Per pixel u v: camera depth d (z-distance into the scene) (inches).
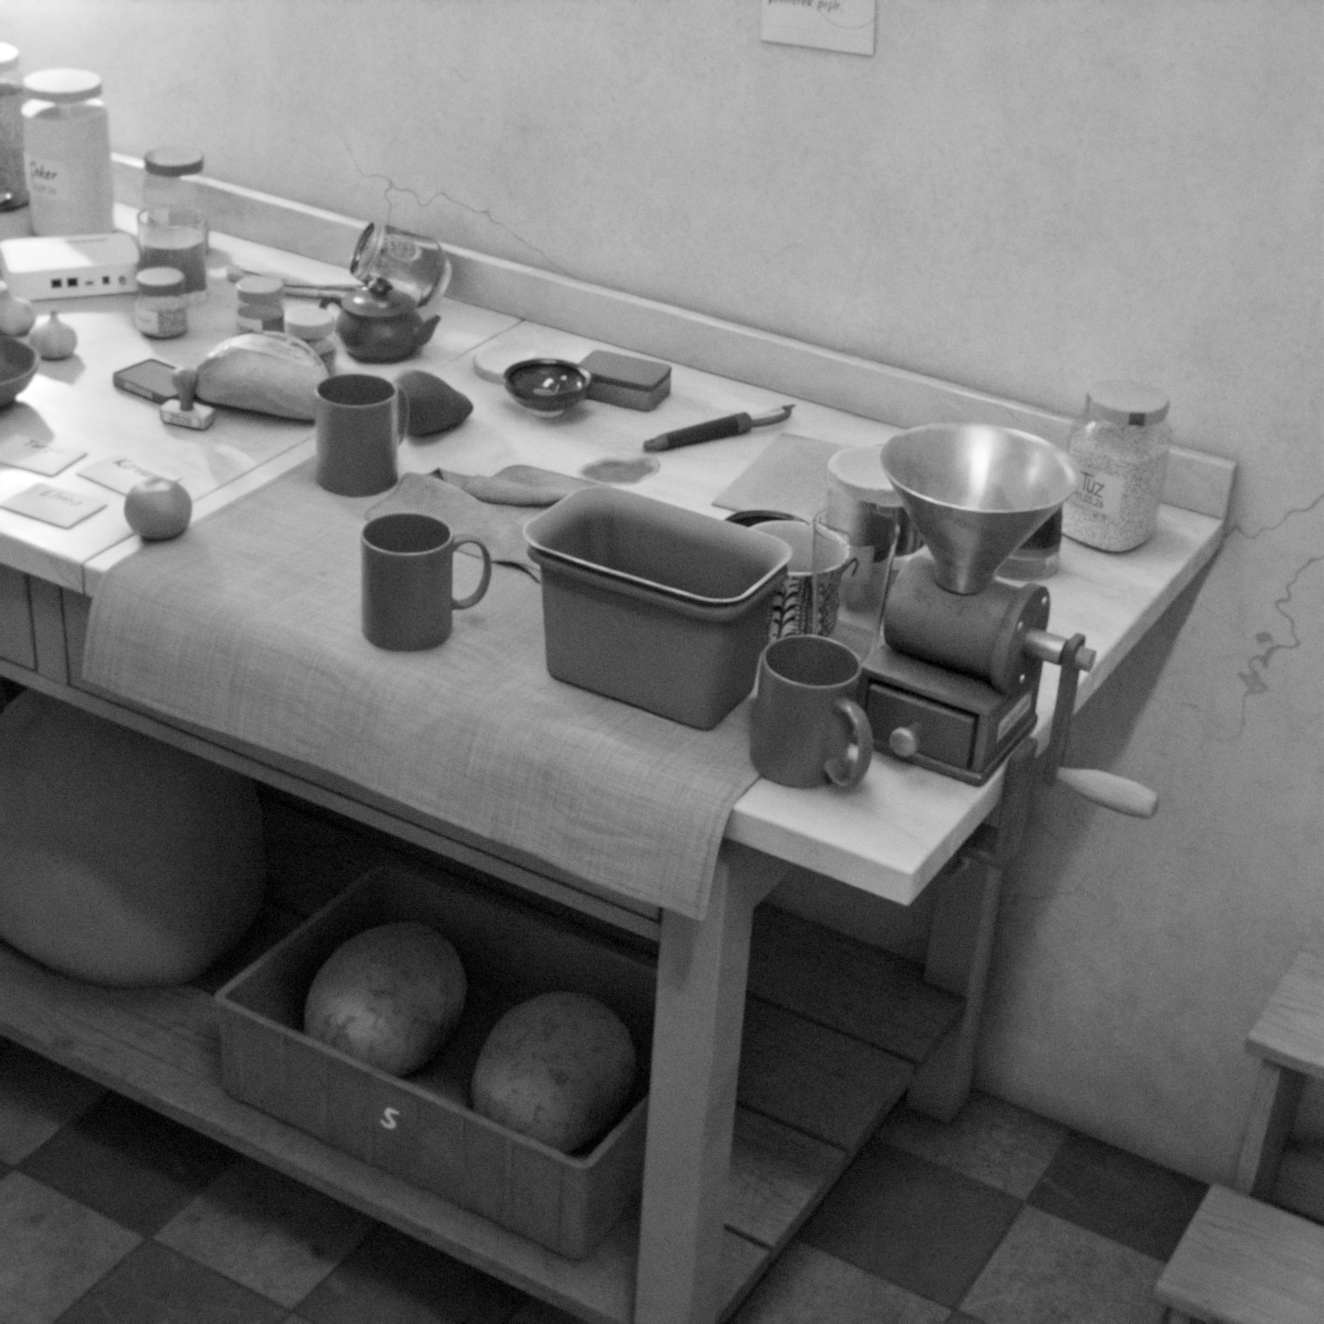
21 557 86.43
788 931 111.03
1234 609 95.72
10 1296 98.66
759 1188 95.95
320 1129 96.47
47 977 104.85
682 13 97.04
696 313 102.60
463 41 103.17
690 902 74.65
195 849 101.74
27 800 101.90
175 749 101.18
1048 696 80.78
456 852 82.96
